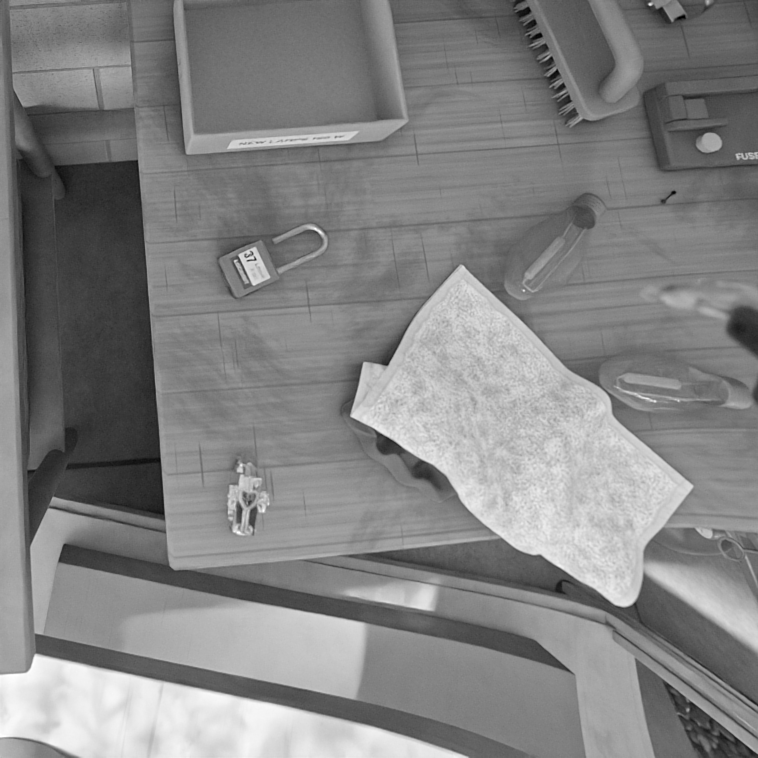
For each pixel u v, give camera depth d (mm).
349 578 1252
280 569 1256
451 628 1192
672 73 682
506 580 1384
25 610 569
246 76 677
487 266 643
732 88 641
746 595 1156
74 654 709
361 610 1203
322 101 671
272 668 1132
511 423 602
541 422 595
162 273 643
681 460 607
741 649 1192
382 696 1122
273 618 1148
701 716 1348
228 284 627
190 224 652
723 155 642
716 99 653
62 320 1495
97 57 932
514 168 662
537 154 665
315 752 670
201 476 607
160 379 623
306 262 644
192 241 649
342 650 1137
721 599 1196
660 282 639
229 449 611
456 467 553
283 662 1134
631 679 1231
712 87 641
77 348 1482
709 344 627
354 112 669
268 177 661
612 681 1219
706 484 603
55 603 1154
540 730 1116
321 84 675
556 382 616
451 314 630
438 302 632
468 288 635
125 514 1287
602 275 641
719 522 598
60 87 1040
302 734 673
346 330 632
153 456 1438
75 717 677
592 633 1232
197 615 1150
